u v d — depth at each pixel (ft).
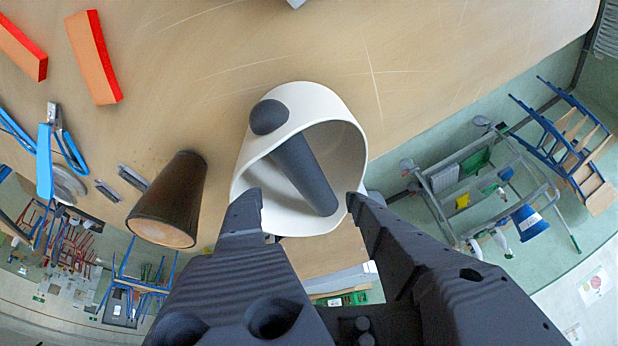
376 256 0.190
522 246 2.716
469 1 0.315
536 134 3.360
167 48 0.360
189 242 0.509
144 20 0.281
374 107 0.618
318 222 0.563
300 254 1.869
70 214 2.177
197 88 0.473
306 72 0.498
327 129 0.657
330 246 1.704
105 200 0.784
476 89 0.569
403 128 0.707
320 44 0.438
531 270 2.302
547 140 2.525
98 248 7.777
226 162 0.725
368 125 0.678
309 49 0.446
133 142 0.554
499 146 4.195
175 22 0.316
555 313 1.409
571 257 1.659
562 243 1.959
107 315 10.575
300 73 0.498
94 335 7.754
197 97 0.495
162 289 5.492
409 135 0.741
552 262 1.987
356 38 0.431
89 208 0.819
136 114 0.476
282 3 0.343
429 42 0.436
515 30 0.349
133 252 8.146
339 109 0.384
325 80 0.525
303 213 0.587
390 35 0.425
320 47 0.445
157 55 0.364
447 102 0.618
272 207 0.551
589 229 1.499
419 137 4.032
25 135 0.292
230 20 0.353
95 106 0.395
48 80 0.242
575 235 1.755
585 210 1.712
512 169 2.743
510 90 3.003
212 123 0.577
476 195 3.473
